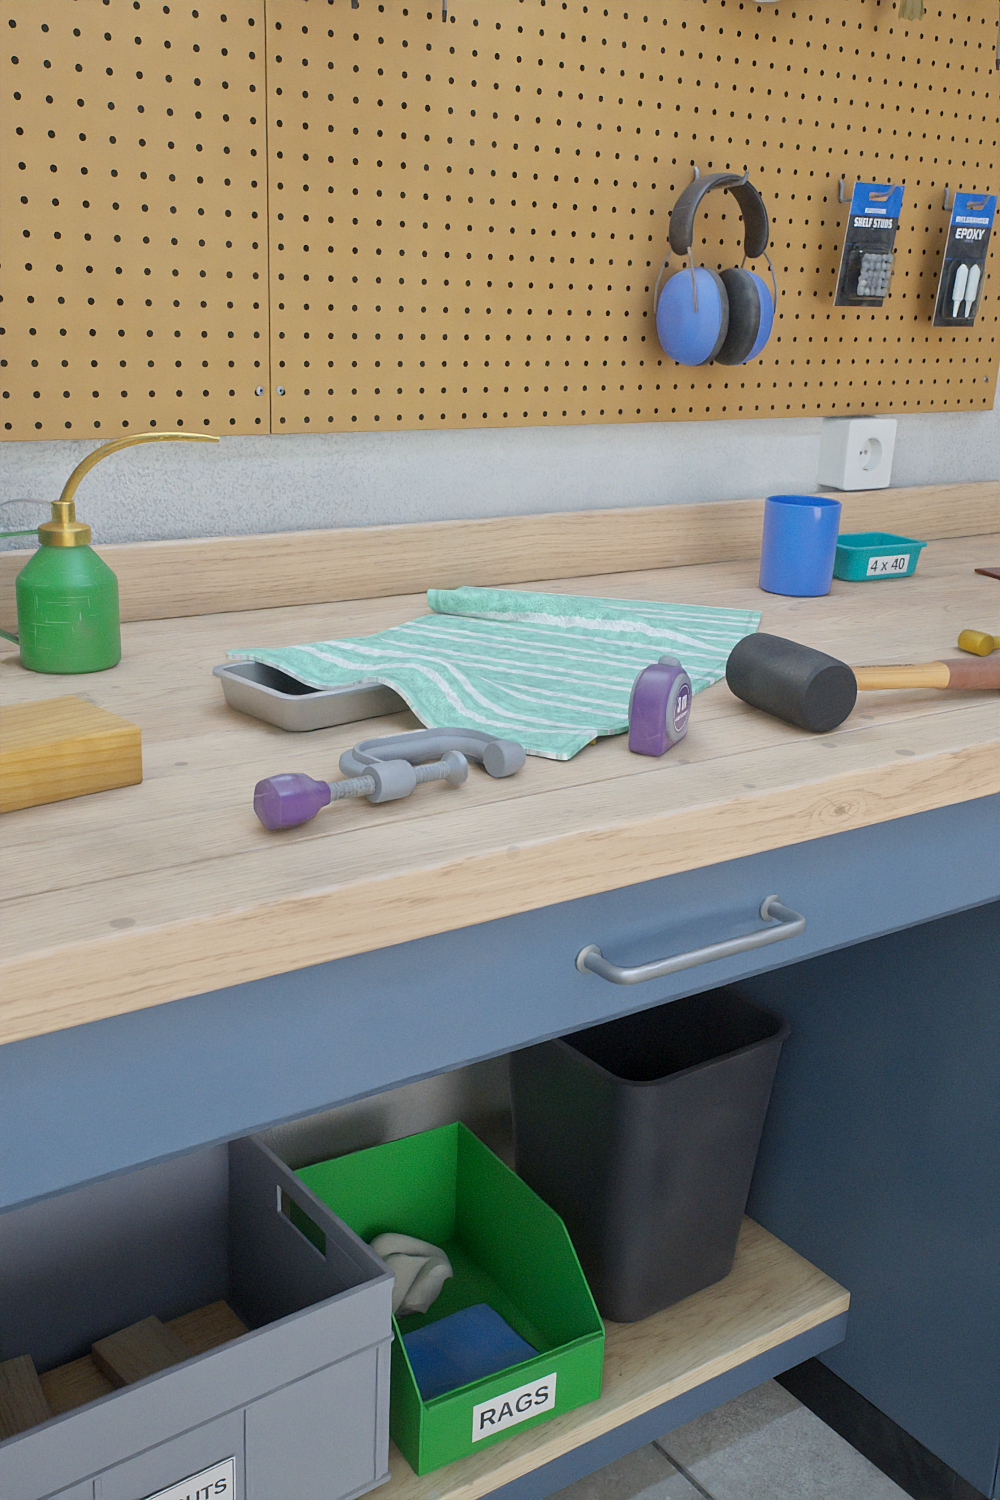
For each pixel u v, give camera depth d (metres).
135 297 1.296
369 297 1.422
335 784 0.896
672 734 1.042
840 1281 1.636
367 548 1.470
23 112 1.206
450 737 1.010
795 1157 1.666
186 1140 0.814
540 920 0.920
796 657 1.106
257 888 0.797
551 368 1.564
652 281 1.608
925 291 1.851
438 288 1.462
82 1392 1.377
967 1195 1.471
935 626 1.468
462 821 0.905
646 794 0.965
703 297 1.549
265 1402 1.230
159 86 1.261
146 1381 1.149
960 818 1.140
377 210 1.403
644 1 1.508
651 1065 1.733
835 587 1.635
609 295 1.581
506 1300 1.581
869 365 1.831
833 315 1.773
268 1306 1.488
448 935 0.881
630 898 0.960
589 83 1.497
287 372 1.395
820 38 1.648
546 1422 1.425
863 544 1.743
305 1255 1.402
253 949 0.785
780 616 1.485
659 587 1.598
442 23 1.390
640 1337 1.542
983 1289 1.473
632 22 1.506
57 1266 1.426
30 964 0.715
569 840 0.893
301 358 1.400
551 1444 1.403
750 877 1.021
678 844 0.948
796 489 1.851
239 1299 1.545
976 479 2.042
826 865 1.064
